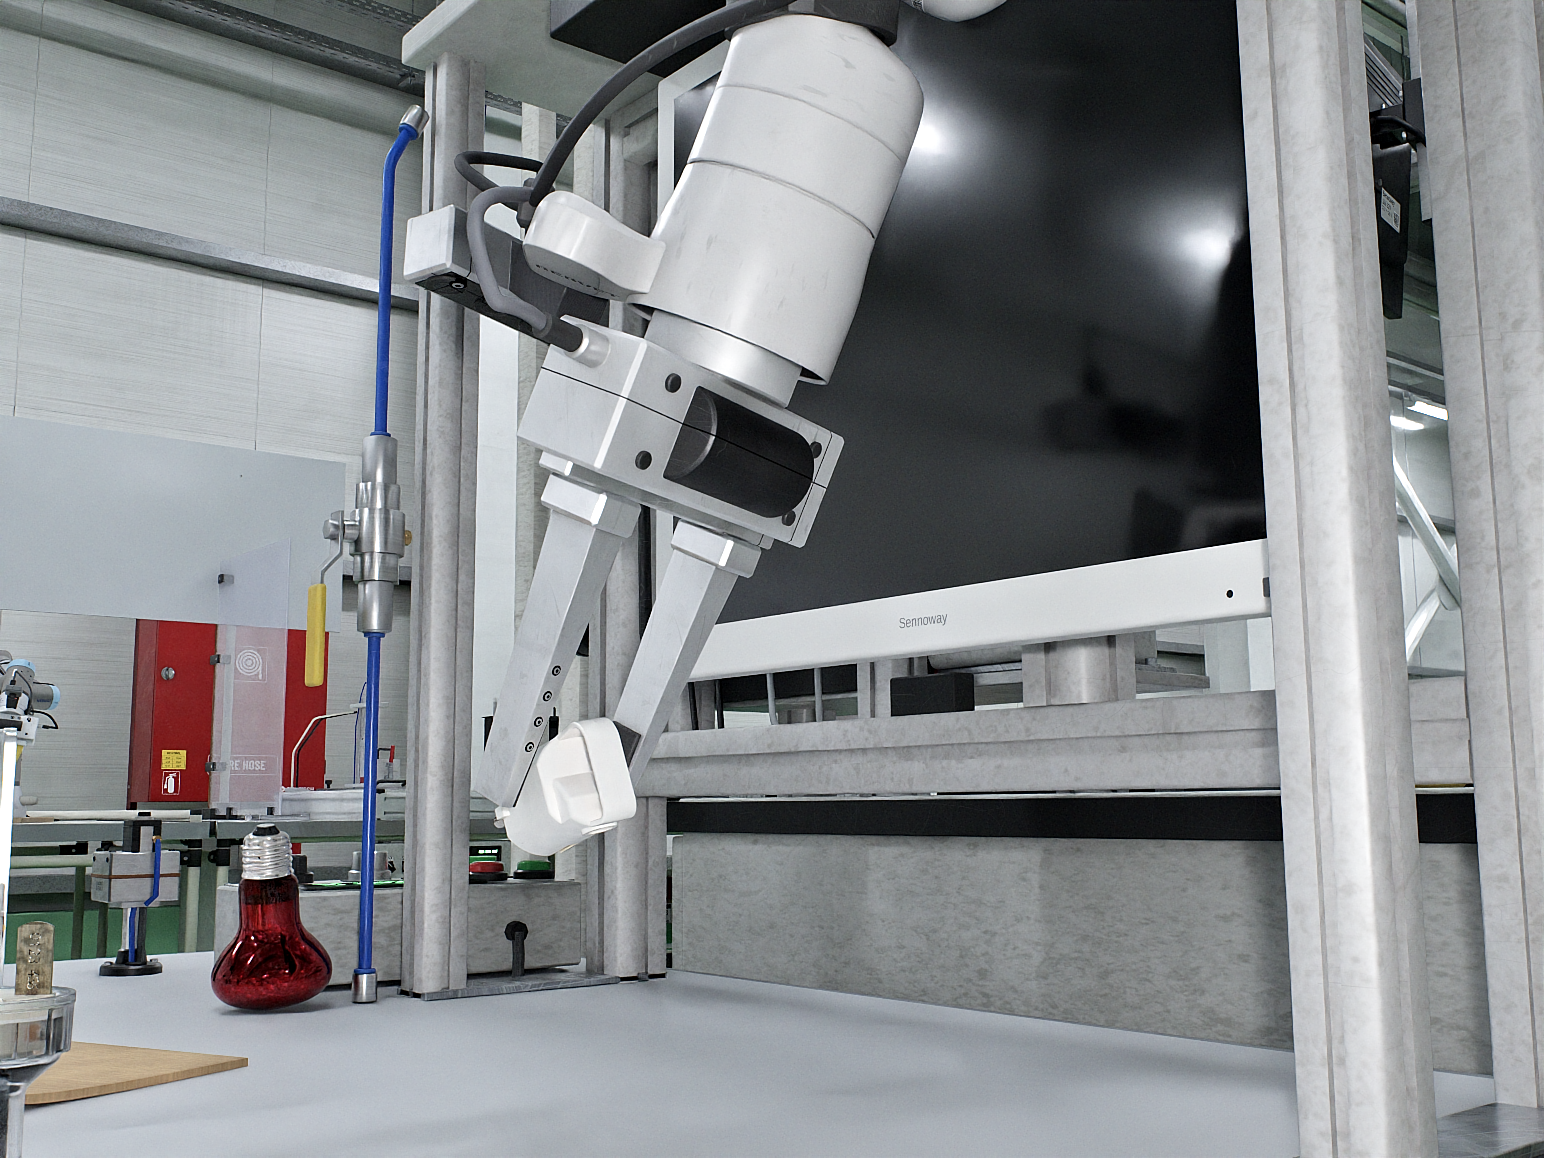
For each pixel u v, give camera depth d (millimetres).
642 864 1017
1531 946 551
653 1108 580
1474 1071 795
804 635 734
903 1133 532
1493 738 563
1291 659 480
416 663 950
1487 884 560
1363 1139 447
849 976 1168
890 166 510
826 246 498
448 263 554
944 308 678
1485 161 590
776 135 492
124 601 4574
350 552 931
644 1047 726
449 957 924
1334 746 466
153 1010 868
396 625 7078
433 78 1006
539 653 503
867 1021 808
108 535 4566
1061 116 634
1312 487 479
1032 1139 521
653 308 547
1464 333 585
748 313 491
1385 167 1798
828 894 1195
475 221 462
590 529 495
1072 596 608
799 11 479
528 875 1069
